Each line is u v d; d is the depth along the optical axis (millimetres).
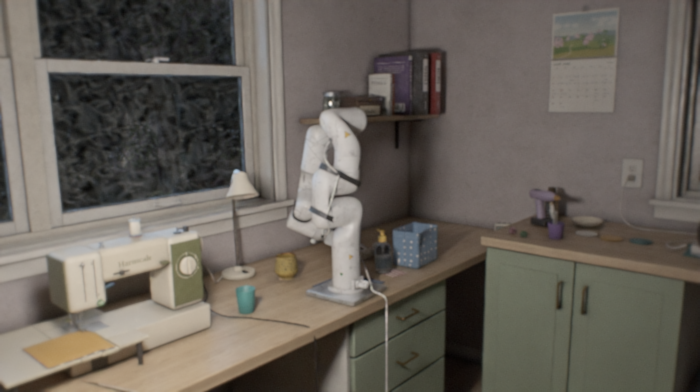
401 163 3021
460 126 2846
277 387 2058
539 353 2120
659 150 2246
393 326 1953
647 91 2259
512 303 2166
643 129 2289
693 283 1893
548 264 2050
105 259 1386
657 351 1840
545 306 2078
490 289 2223
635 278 1856
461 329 3013
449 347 3066
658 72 2223
